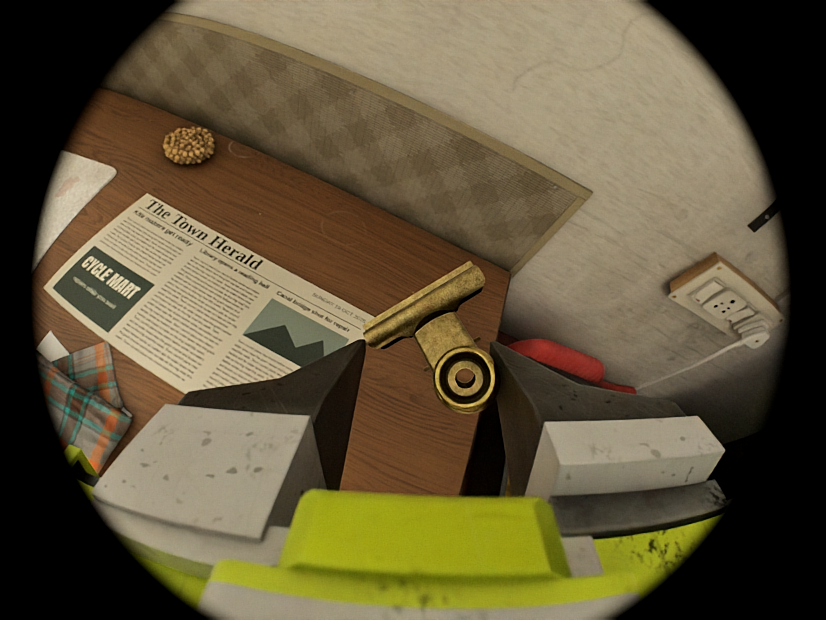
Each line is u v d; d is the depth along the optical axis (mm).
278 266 431
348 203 529
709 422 728
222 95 484
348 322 420
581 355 501
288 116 480
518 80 352
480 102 386
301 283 428
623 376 706
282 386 87
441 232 560
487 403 106
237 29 391
